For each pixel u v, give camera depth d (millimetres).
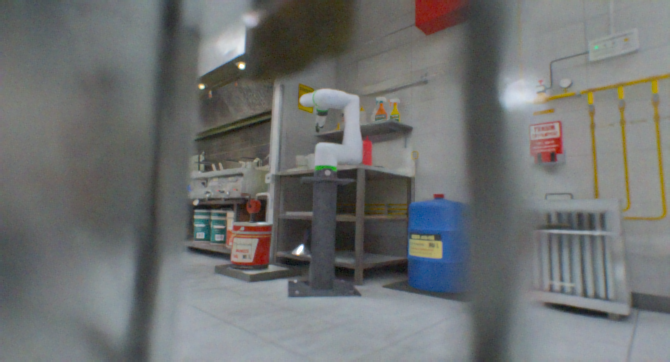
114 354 543
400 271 2756
